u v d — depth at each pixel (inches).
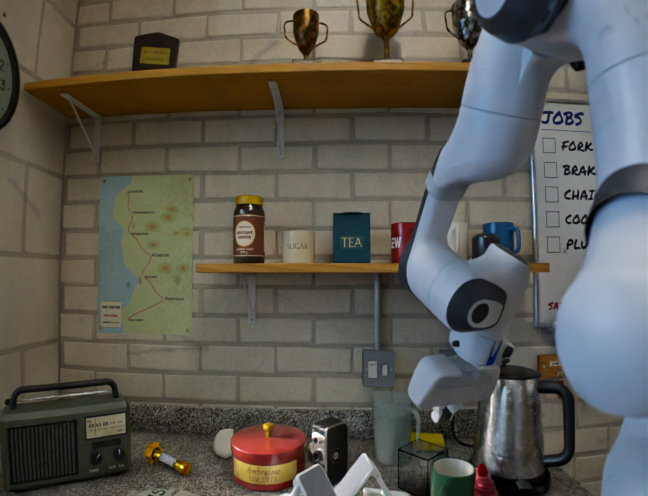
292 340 44.31
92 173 46.28
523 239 43.82
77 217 45.99
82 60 46.99
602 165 12.41
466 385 28.29
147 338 44.92
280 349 44.27
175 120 46.19
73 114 45.14
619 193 10.89
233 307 44.72
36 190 41.48
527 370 32.10
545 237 43.16
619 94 11.55
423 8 45.69
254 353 44.41
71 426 30.93
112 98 41.50
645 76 10.81
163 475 33.69
